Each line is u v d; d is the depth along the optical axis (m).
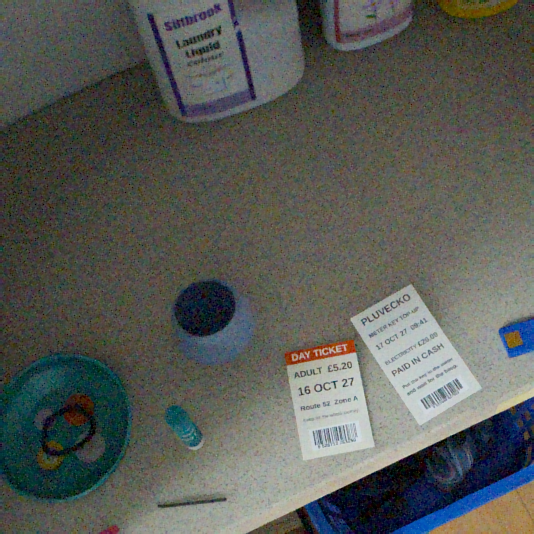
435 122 0.745
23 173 0.737
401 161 0.736
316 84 0.755
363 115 0.747
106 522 0.665
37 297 0.708
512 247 0.717
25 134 0.747
